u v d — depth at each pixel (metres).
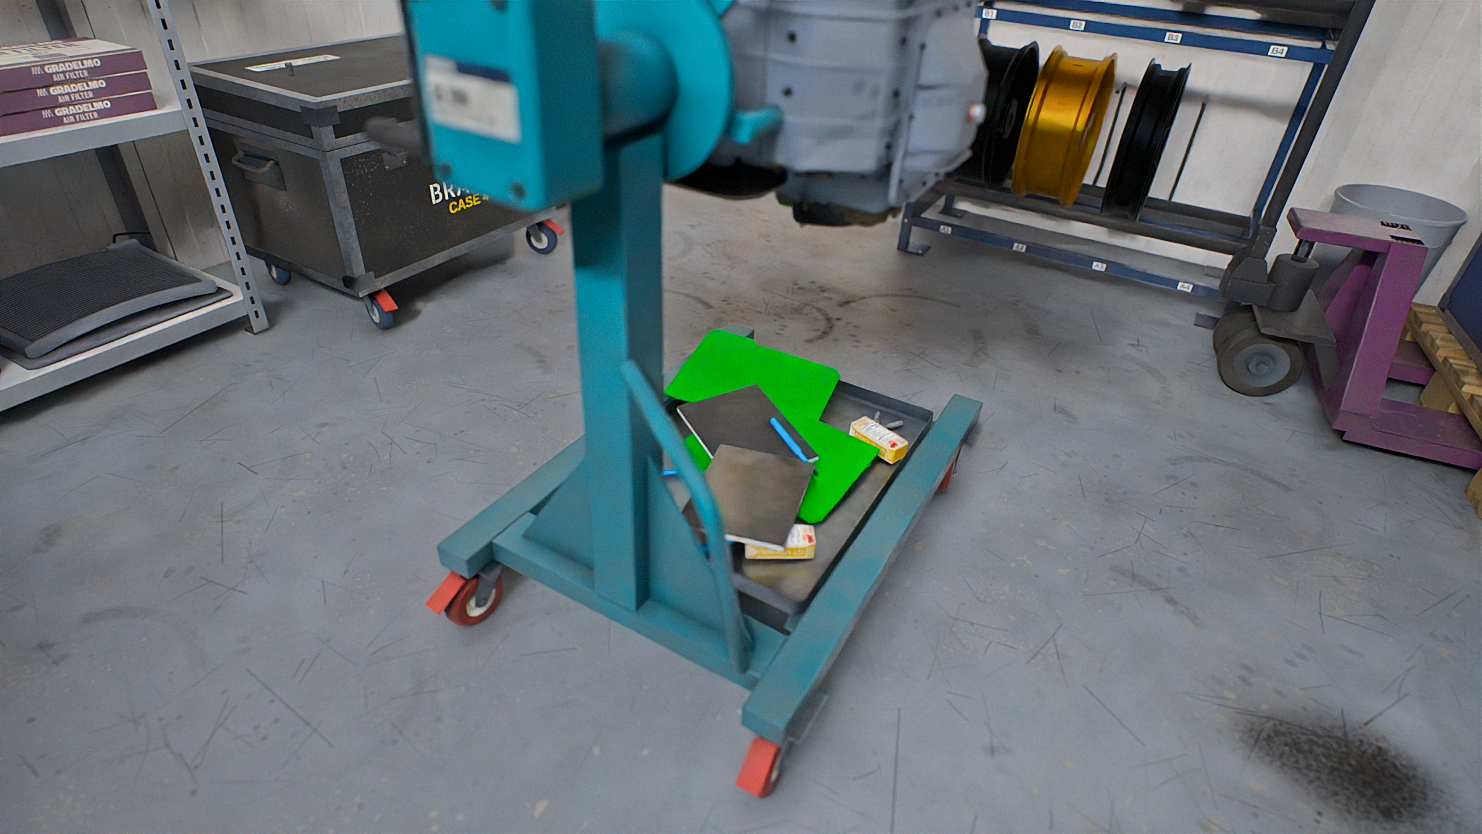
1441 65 2.184
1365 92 2.288
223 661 1.193
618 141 0.766
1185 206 2.529
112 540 1.382
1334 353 1.815
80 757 1.058
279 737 1.097
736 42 0.820
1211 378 2.064
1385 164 2.340
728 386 1.573
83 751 1.065
